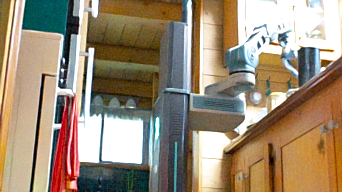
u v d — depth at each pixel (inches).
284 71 138.78
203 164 127.15
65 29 97.43
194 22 155.09
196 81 136.27
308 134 90.14
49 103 71.65
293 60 135.07
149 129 215.21
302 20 129.88
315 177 86.38
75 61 96.06
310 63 94.64
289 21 111.51
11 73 58.08
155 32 174.97
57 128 89.22
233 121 101.06
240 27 126.41
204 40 136.79
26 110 70.60
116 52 184.02
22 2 61.36
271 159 104.88
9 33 57.46
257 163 111.24
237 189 121.59
